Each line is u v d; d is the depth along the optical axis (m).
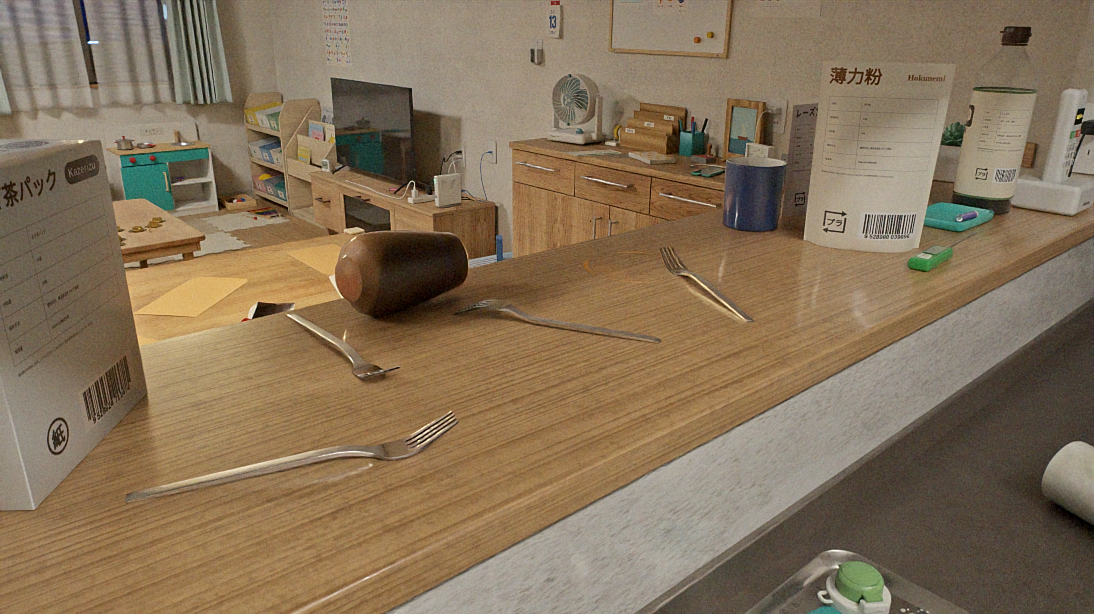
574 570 0.557
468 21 4.027
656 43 3.128
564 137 3.287
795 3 2.651
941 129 0.937
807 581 0.754
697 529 0.659
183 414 0.555
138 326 1.709
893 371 0.853
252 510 0.449
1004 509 0.849
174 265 2.126
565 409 0.570
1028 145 2.204
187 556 0.410
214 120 5.737
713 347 0.681
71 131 5.156
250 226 5.215
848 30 2.537
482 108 4.100
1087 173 1.360
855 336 0.710
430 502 0.459
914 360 0.885
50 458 0.461
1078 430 1.017
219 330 0.704
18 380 0.432
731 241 1.009
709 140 3.048
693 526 0.653
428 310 0.758
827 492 0.797
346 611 0.393
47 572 0.397
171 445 0.515
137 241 3.426
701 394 0.595
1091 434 1.008
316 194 4.886
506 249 4.215
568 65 3.546
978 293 0.894
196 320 1.746
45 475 0.456
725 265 0.910
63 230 0.476
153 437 0.525
